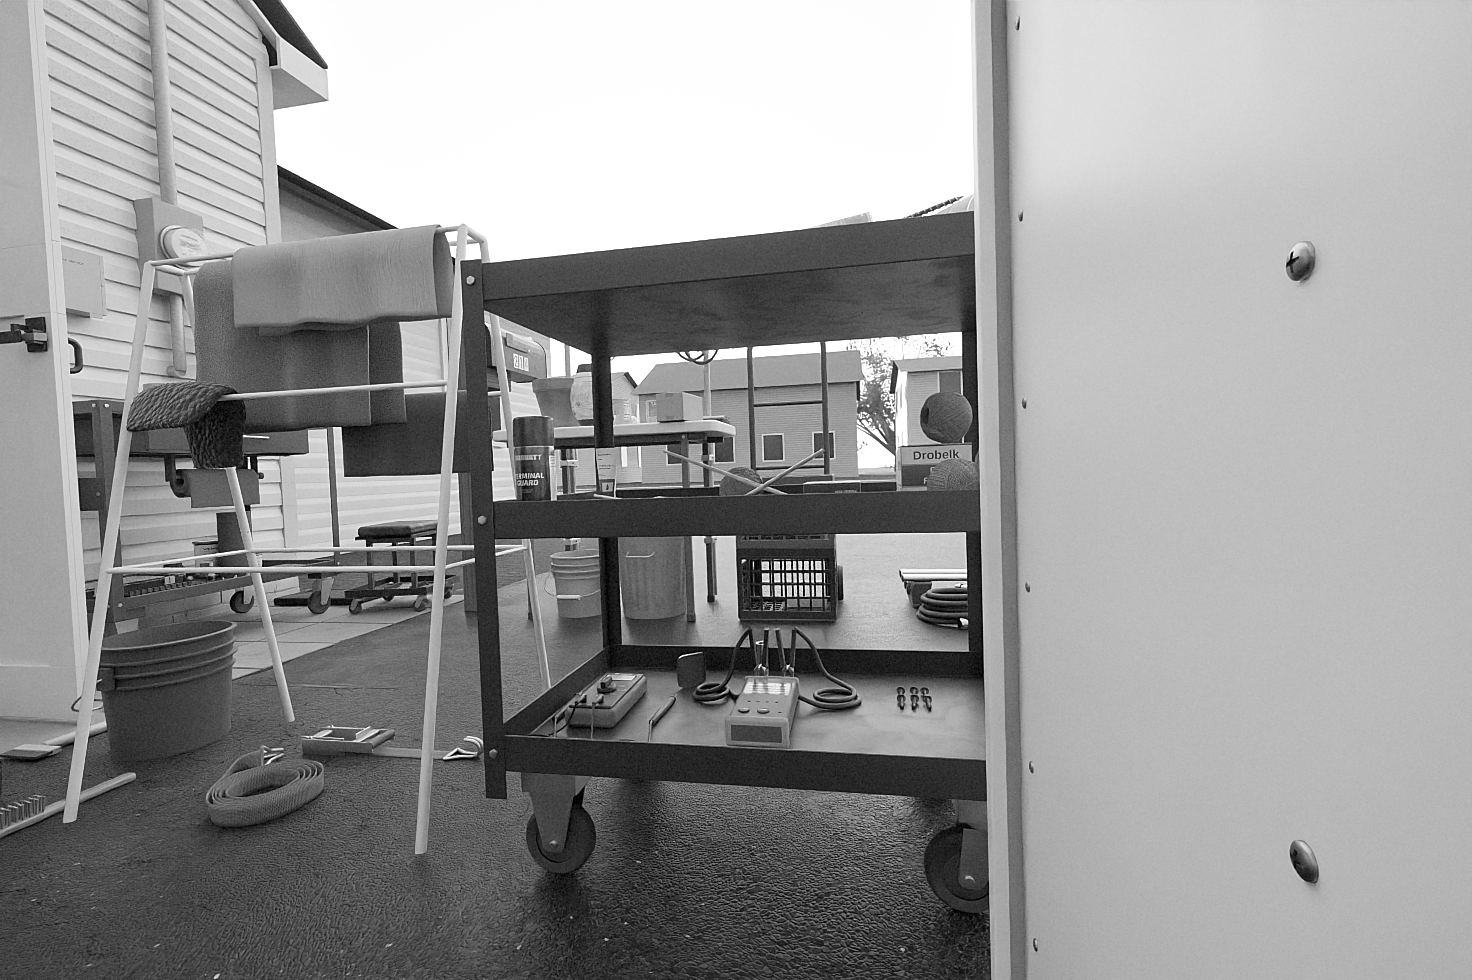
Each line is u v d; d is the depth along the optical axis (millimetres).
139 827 1041
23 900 865
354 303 1106
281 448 2495
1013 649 442
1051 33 301
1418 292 91
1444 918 90
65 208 2303
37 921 822
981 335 425
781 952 722
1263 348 131
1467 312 84
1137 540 205
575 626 2313
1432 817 91
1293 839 125
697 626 2249
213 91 2844
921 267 737
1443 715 89
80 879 907
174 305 2601
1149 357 191
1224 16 143
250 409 1203
